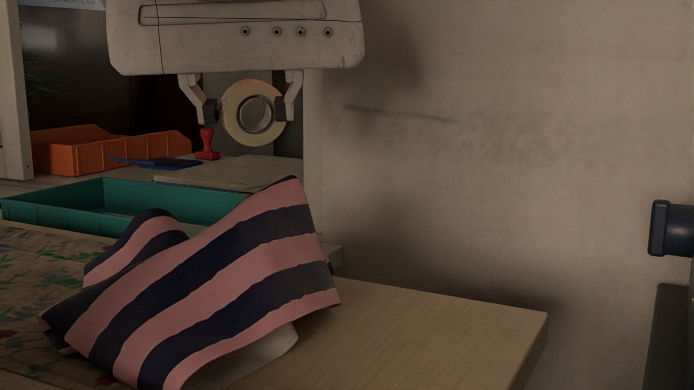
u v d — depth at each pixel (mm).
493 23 712
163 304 396
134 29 521
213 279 411
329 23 519
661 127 660
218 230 438
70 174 1264
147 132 2938
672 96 651
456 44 734
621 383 724
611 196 692
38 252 613
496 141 734
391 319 472
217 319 389
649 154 669
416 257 803
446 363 406
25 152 1205
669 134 658
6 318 466
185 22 521
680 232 518
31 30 2372
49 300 500
